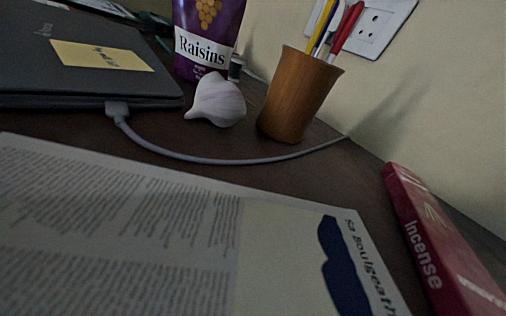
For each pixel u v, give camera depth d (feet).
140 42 0.876
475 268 0.375
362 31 0.940
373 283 0.333
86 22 0.832
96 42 0.670
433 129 0.826
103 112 0.459
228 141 0.553
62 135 0.360
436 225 0.458
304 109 0.570
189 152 0.451
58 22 0.701
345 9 0.930
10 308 0.175
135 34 0.967
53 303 0.186
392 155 0.977
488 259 0.527
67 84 0.400
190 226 0.299
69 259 0.217
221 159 0.472
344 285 0.310
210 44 0.731
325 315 0.264
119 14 1.395
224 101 0.490
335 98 1.137
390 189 0.637
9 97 0.345
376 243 0.422
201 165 0.428
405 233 0.477
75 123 0.397
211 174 0.416
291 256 0.320
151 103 0.526
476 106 0.714
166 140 0.457
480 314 0.287
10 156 0.290
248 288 0.257
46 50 0.490
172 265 0.248
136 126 0.460
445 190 0.848
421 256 0.405
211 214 0.330
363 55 0.944
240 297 0.245
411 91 0.852
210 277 0.252
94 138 0.382
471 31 0.678
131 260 0.237
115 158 0.356
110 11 1.367
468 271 0.360
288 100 0.558
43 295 0.188
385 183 0.685
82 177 0.303
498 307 0.311
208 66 0.773
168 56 1.065
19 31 0.525
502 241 0.648
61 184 0.282
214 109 0.517
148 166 0.368
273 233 0.345
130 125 0.455
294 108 0.567
